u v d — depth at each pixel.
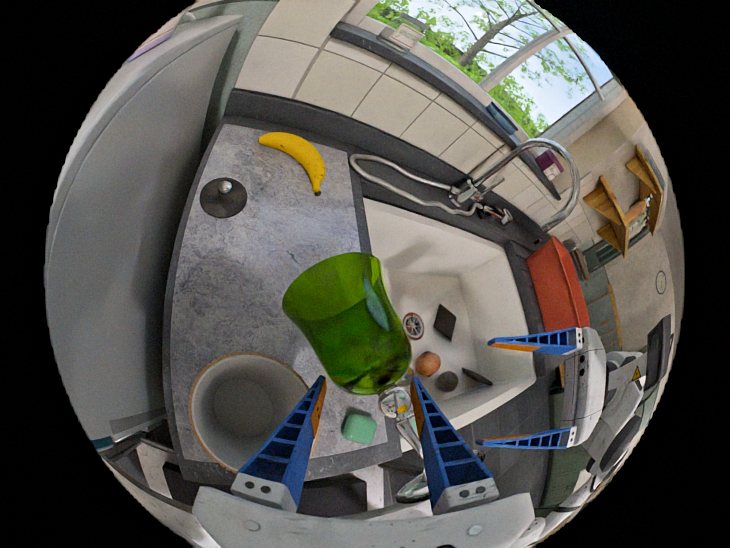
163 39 0.059
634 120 0.241
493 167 0.562
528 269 0.834
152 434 0.617
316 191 0.410
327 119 0.468
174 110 0.175
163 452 0.530
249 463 0.084
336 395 0.302
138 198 0.164
